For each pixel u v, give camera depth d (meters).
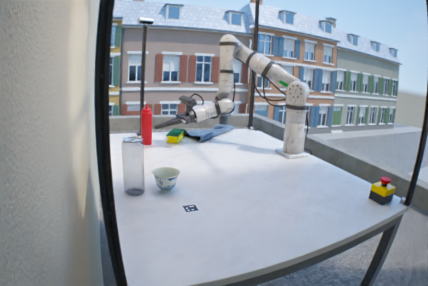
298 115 1.212
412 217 1.967
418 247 1.510
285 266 0.541
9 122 0.274
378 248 0.804
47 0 0.408
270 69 1.266
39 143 0.428
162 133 1.560
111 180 0.363
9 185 0.258
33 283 0.260
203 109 1.302
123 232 0.608
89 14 1.321
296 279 1.401
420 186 2.141
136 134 1.505
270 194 0.869
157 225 0.658
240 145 1.409
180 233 0.632
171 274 0.483
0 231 0.204
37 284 0.275
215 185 0.922
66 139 0.745
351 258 1.546
